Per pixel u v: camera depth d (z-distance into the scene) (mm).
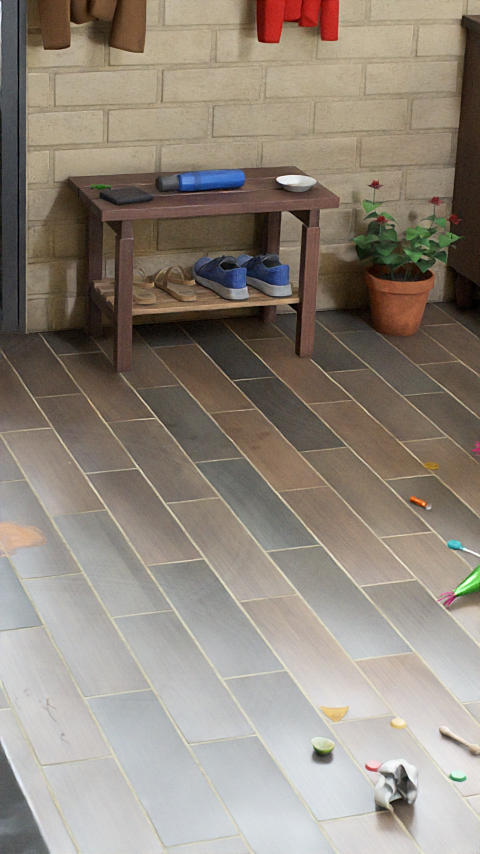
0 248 5266
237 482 4485
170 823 3186
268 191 5159
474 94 5464
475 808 3266
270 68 5319
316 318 5593
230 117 5333
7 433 4698
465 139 5543
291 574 4056
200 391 5014
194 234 5427
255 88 5325
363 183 5544
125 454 4609
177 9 5165
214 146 5349
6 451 4595
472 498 4457
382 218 5247
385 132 5511
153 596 3936
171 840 3141
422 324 5583
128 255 4996
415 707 3569
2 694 3548
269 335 5439
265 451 4662
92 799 3242
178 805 3236
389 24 5391
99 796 3252
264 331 5468
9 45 5050
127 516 4287
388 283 5391
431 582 4048
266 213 5424
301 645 3771
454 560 4151
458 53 5492
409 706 3571
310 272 5192
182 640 3769
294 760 3382
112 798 3248
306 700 3576
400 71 5453
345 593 3985
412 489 4490
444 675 3684
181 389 5021
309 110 5407
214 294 5237
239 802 3253
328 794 3287
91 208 5013
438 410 4961
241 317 5664
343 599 3959
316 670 3682
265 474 4534
